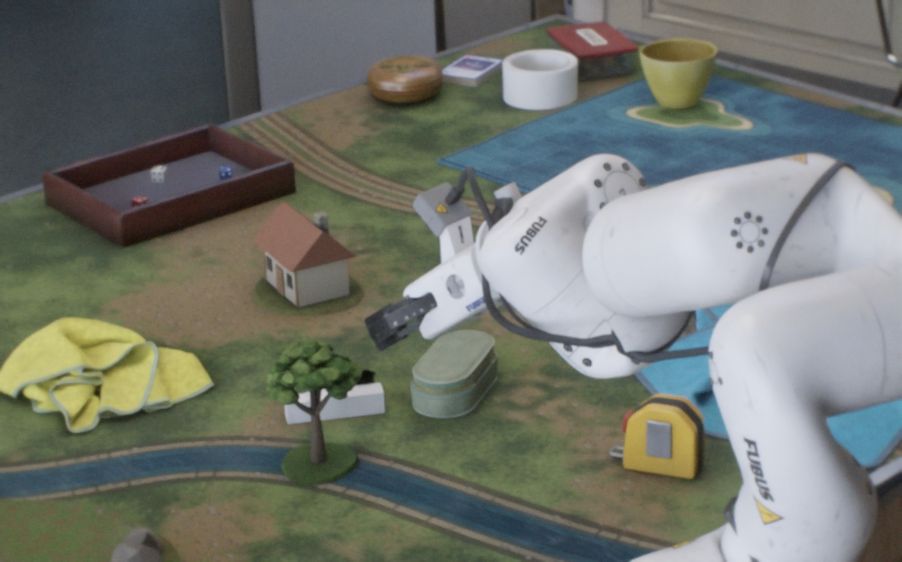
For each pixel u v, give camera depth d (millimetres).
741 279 1400
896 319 1330
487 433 2147
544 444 2121
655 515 1993
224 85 4789
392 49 4199
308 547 1971
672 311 1485
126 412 2201
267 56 4357
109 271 2538
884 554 2154
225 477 2092
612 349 1645
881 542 2143
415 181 2743
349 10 4213
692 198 1399
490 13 4296
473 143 2851
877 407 2152
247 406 2221
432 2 4110
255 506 2041
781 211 1400
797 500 1323
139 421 2203
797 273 1417
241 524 2013
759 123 2861
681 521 1982
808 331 1309
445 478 2071
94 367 2255
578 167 1689
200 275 2516
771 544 1370
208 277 2510
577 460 2090
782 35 5199
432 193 1839
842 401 1330
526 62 3011
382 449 2127
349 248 2566
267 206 2692
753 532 1379
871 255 1400
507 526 1988
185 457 2131
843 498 1326
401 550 1959
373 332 1891
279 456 2124
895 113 2875
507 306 1680
